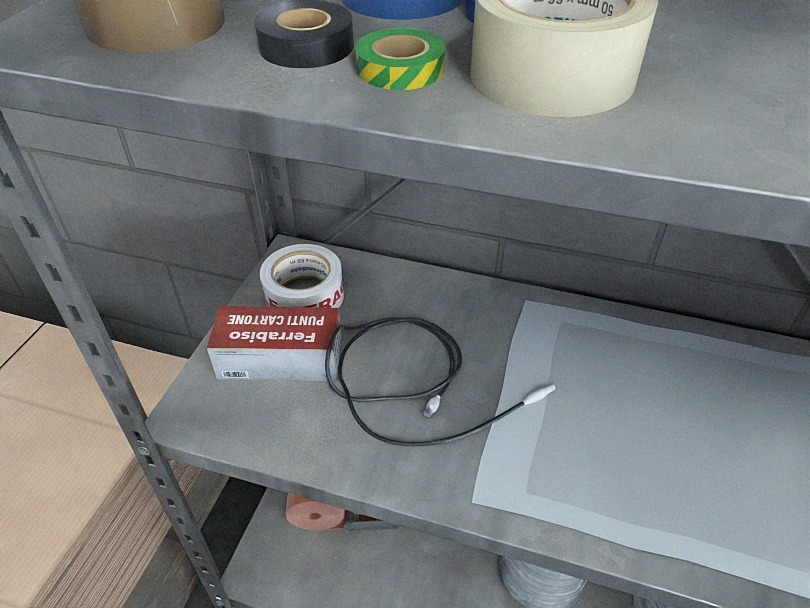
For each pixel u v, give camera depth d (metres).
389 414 0.789
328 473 0.734
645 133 0.382
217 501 1.312
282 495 1.210
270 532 1.160
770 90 0.416
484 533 0.684
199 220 1.103
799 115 0.394
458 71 0.438
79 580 0.916
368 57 0.420
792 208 0.342
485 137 0.380
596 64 0.375
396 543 1.144
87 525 0.903
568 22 0.370
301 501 1.096
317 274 0.950
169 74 0.436
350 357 0.853
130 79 0.431
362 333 0.877
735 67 0.438
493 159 0.374
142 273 1.251
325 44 0.436
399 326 0.891
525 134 0.382
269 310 0.829
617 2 0.413
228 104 0.408
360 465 0.741
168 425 0.780
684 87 0.420
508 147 0.372
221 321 0.816
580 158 0.364
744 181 0.347
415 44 0.442
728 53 0.453
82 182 1.126
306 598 1.080
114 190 1.116
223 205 1.062
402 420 0.783
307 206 1.009
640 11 0.379
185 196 1.074
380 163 0.400
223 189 1.038
